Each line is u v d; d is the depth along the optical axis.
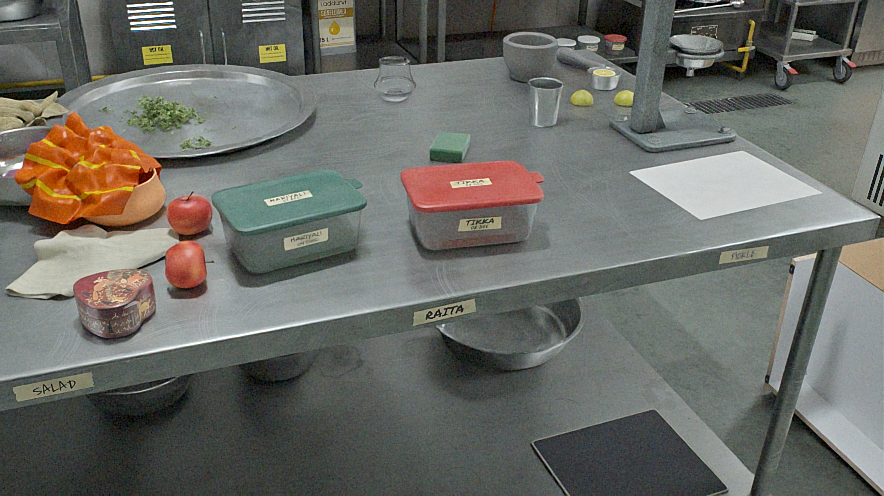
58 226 1.354
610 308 2.816
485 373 2.145
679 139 1.697
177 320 1.136
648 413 2.021
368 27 4.666
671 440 1.941
